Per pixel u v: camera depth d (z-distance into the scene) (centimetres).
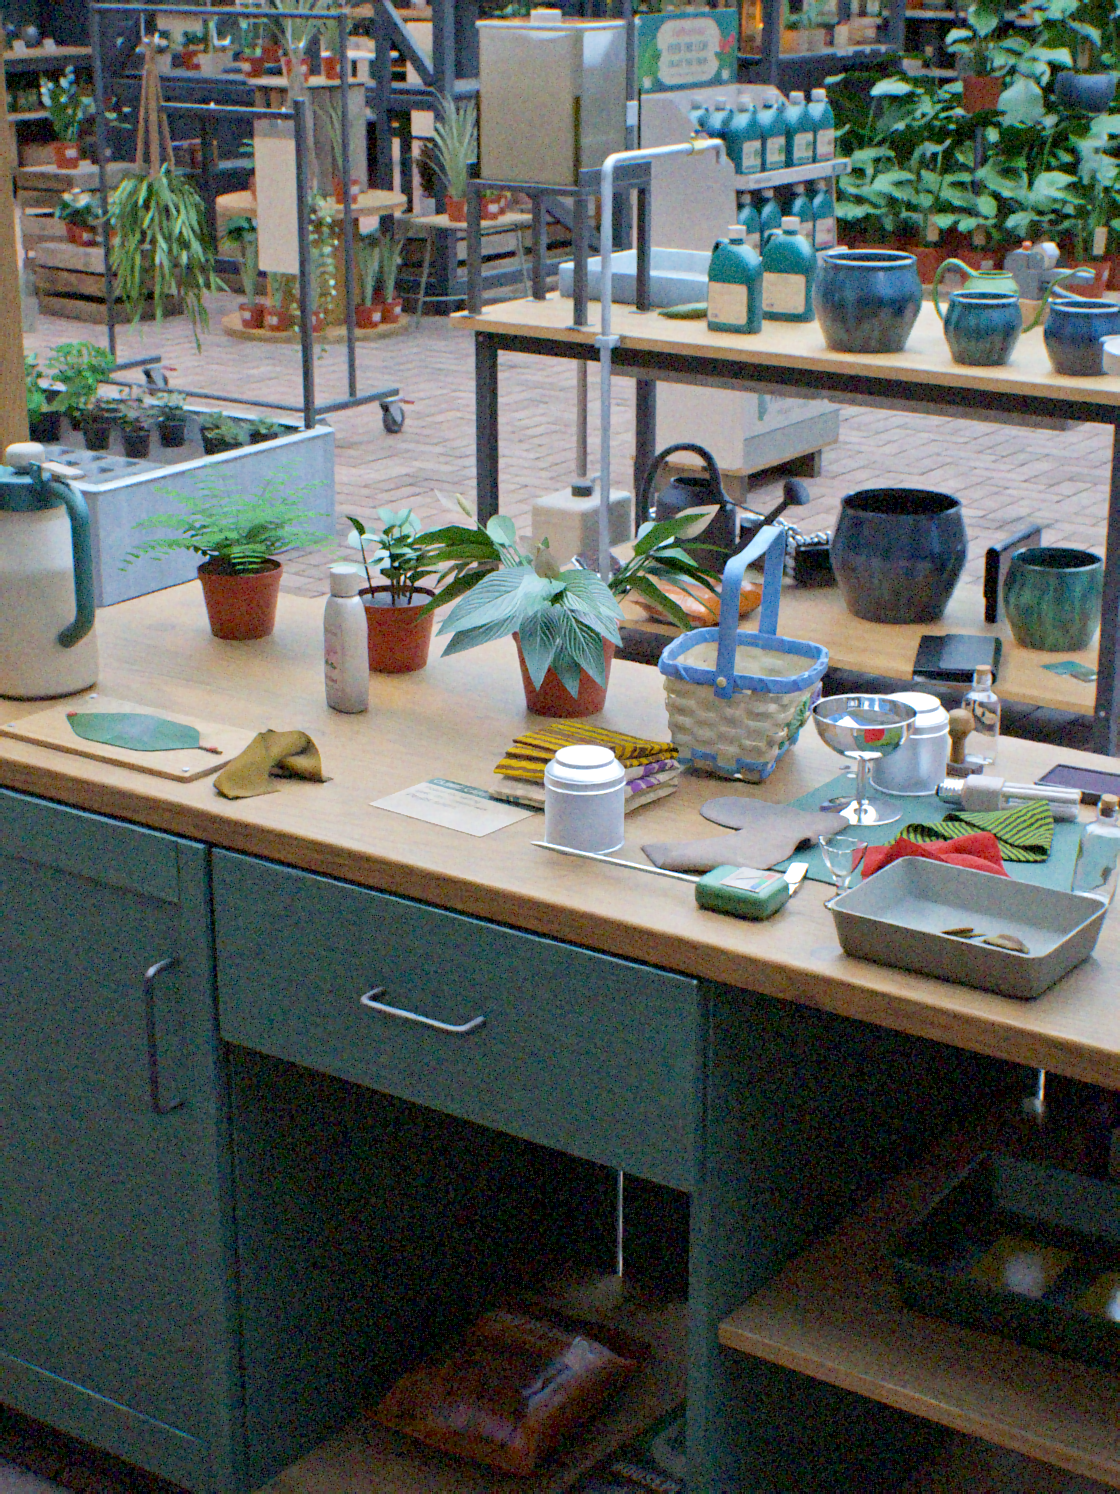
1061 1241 250.2
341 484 804.5
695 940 221.3
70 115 1147.2
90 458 718.2
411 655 295.8
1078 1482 281.6
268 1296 275.4
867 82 1427.6
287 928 250.1
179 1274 273.7
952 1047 270.1
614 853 240.8
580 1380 288.7
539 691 279.4
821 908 227.7
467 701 285.9
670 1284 319.1
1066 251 1096.1
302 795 256.2
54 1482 300.5
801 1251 248.7
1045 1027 203.9
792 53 1338.0
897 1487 279.9
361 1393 293.6
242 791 256.1
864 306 527.5
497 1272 313.2
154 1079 261.9
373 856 240.8
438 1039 242.1
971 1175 252.4
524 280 1088.0
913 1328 235.6
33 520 281.7
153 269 909.0
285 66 1057.4
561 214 1175.3
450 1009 240.2
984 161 1080.6
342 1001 248.3
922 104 1032.1
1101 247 959.6
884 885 224.5
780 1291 241.8
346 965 246.7
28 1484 300.1
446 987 239.7
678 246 763.0
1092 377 508.2
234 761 257.8
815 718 246.1
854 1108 252.7
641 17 754.0
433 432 880.9
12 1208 287.8
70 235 1119.4
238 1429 276.2
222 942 256.0
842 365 528.5
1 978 278.1
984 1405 223.6
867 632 571.4
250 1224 270.5
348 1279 287.2
